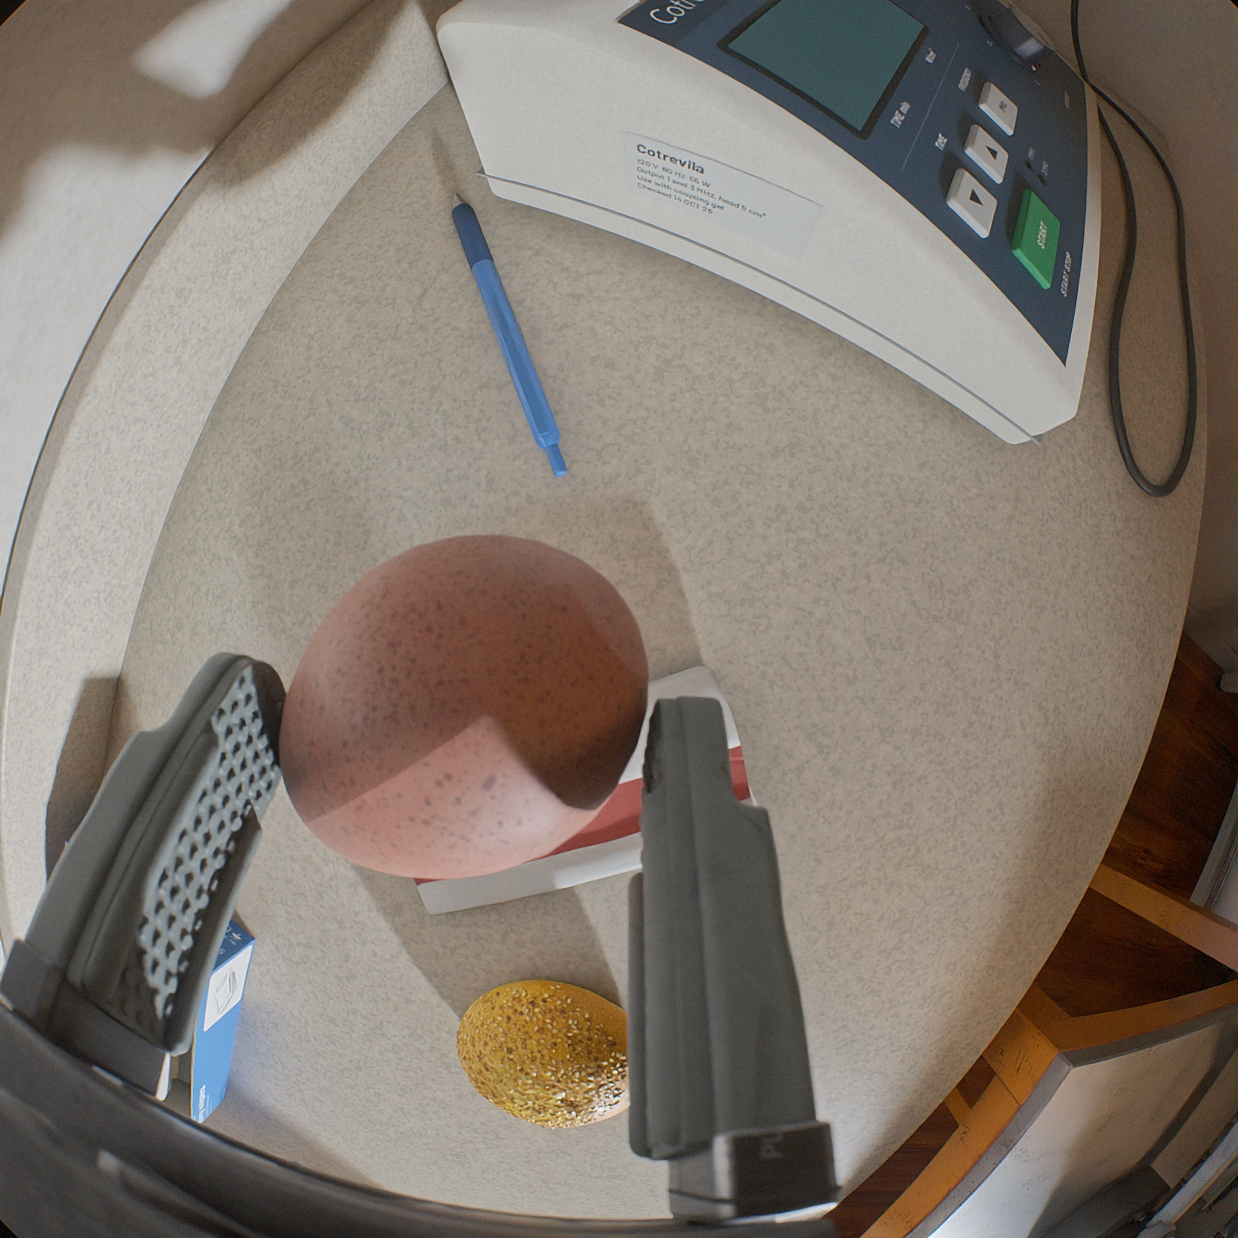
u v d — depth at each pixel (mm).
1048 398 150
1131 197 192
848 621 200
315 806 86
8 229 68
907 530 200
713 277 203
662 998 56
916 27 115
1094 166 144
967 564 199
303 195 184
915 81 118
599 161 154
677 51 102
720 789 81
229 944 190
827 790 200
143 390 163
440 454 205
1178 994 1001
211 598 207
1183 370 196
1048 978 1027
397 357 206
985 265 130
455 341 205
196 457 208
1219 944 322
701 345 203
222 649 207
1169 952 1009
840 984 198
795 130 113
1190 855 1015
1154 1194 112
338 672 81
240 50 105
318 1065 203
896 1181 1024
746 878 69
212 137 130
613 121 131
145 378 161
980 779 198
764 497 202
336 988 204
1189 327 191
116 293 134
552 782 83
